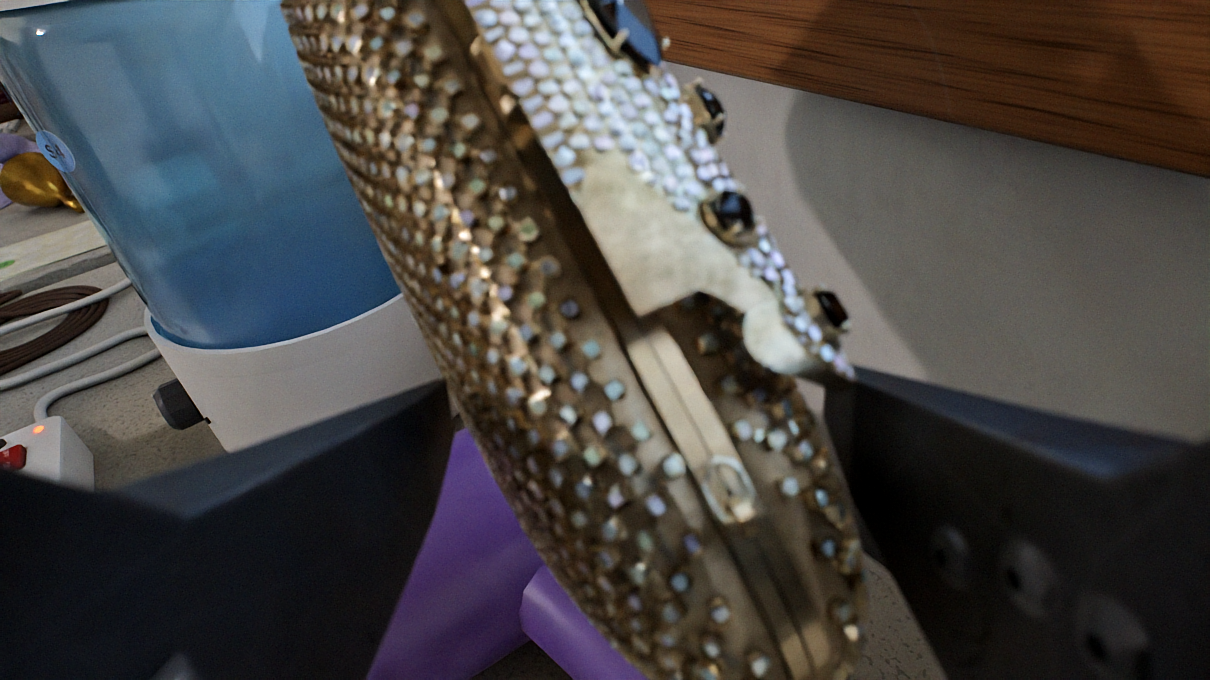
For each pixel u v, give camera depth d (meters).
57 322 0.598
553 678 0.277
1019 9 0.166
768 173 0.285
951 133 0.210
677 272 0.081
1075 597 0.058
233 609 0.061
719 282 0.082
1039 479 0.060
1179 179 0.166
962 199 0.216
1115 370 0.199
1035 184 0.195
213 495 0.060
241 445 0.382
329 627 0.075
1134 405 0.199
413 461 0.095
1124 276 0.186
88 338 0.566
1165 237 0.174
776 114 0.267
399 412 0.091
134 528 0.051
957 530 0.074
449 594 0.239
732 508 0.080
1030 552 0.062
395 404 0.094
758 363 0.092
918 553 0.082
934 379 0.259
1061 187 0.190
